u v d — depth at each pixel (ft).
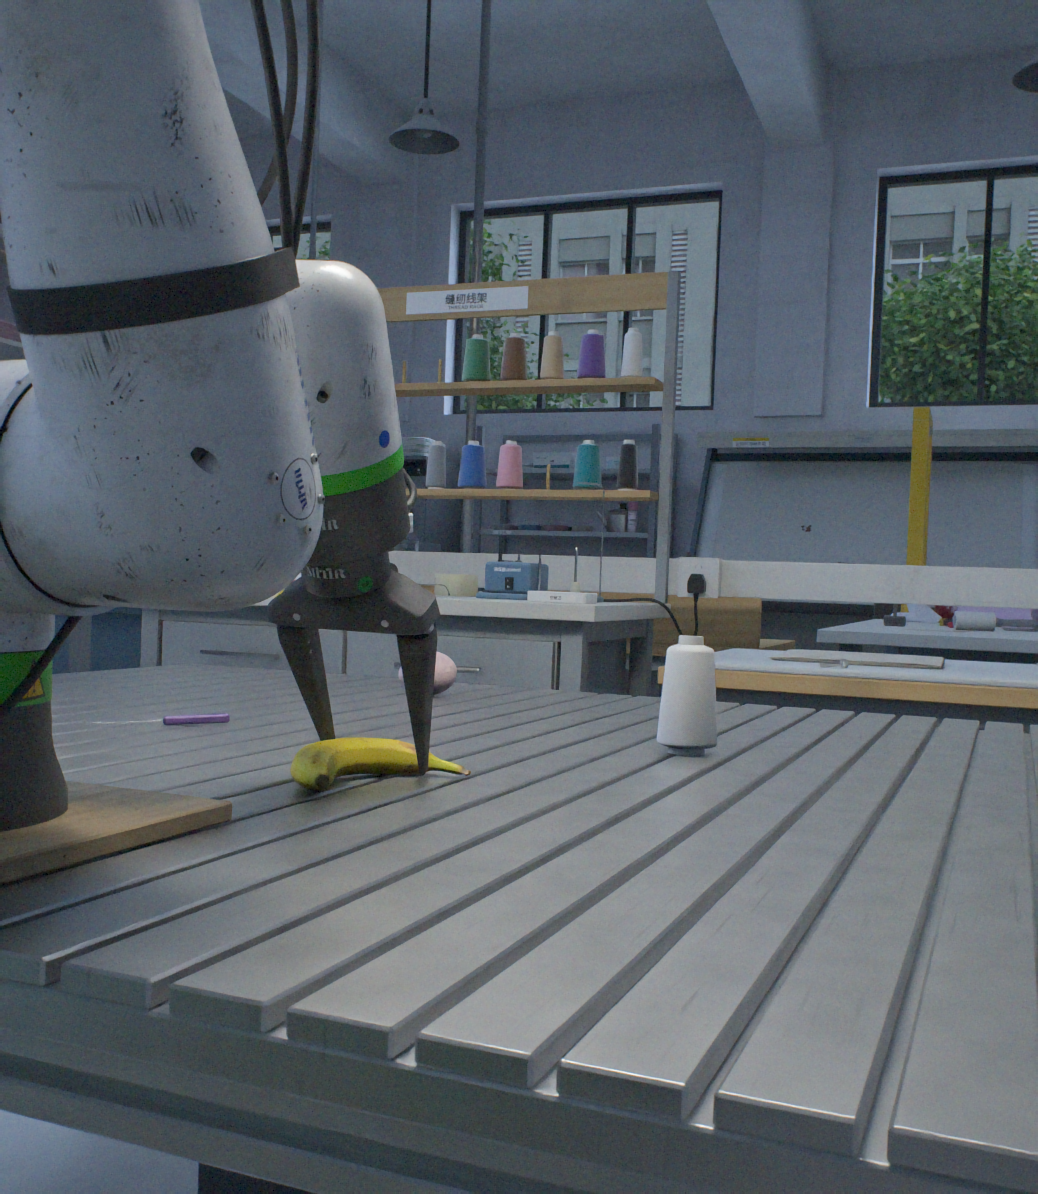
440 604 7.184
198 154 1.691
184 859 2.121
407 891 1.959
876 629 9.925
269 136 27.779
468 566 9.195
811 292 23.300
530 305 8.842
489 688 5.827
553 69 23.692
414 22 21.914
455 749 3.635
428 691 2.930
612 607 7.171
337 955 1.615
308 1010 1.407
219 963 1.563
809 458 23.139
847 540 21.705
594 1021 1.490
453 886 2.003
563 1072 1.282
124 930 1.700
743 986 1.550
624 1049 1.323
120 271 1.667
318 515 1.970
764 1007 1.587
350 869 2.093
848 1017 1.450
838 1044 1.362
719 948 1.711
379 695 5.226
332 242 27.226
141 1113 1.539
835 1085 1.247
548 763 3.421
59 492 1.839
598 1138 1.268
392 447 2.637
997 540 20.847
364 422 2.547
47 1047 1.595
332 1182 1.430
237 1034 1.440
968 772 3.826
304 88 22.264
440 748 3.645
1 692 2.120
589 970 1.591
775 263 23.537
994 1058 1.337
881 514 21.771
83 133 1.621
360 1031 1.376
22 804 2.132
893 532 21.515
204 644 7.857
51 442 1.829
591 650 7.685
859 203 23.154
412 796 2.876
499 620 7.174
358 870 2.088
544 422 25.475
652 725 4.468
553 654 7.022
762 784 3.188
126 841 2.163
